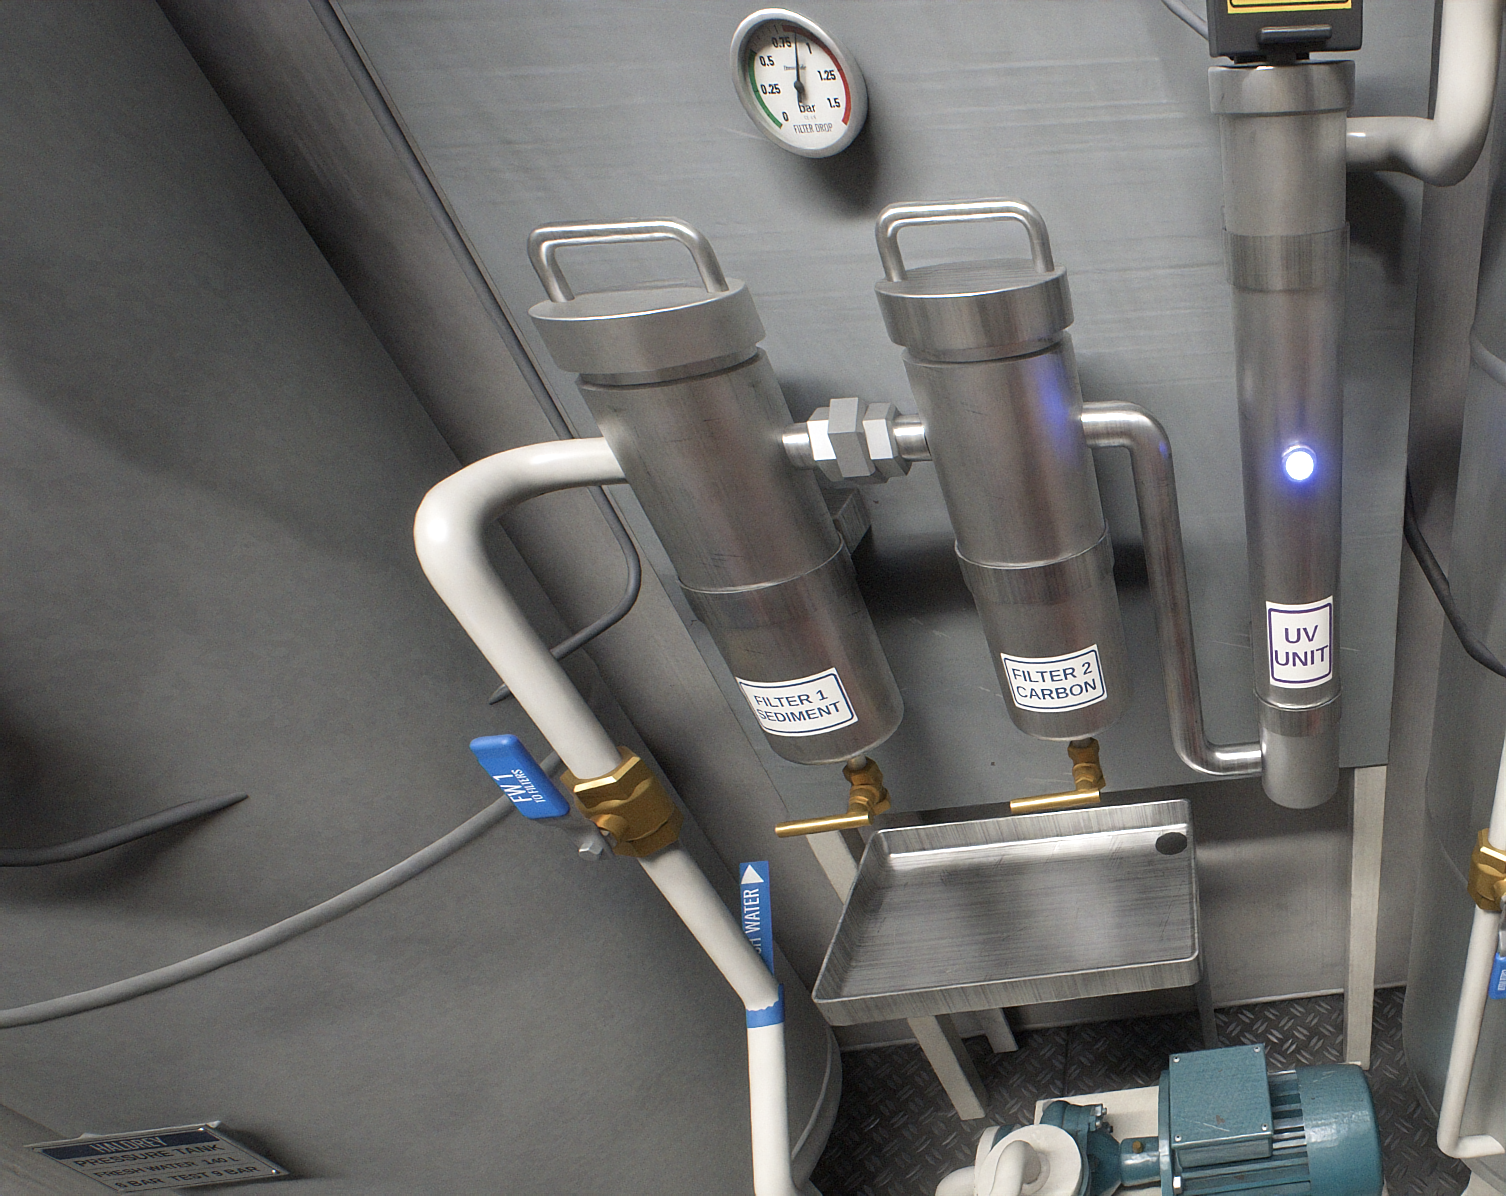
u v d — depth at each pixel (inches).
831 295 21.88
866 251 21.37
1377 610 29.66
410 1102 22.44
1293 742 26.00
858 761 25.89
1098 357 23.52
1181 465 25.68
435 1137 23.29
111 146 15.00
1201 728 26.49
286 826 18.44
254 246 17.29
